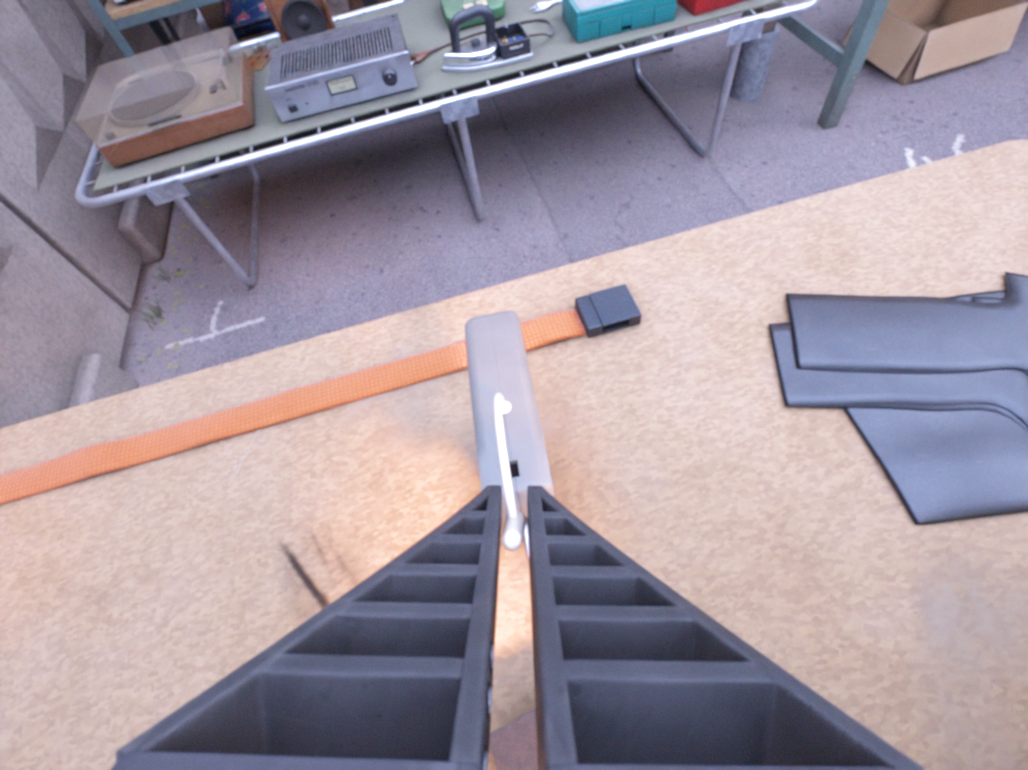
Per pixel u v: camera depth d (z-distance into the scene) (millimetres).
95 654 301
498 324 235
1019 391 304
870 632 254
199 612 306
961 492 277
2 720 288
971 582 259
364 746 70
